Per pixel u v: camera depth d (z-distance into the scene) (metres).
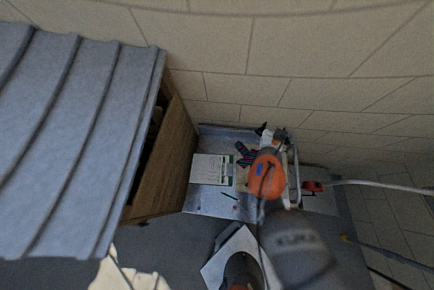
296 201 0.876
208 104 0.854
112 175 0.439
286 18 0.436
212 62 0.592
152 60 0.541
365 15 0.425
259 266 0.862
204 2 0.429
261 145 0.601
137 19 0.501
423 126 0.814
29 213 0.441
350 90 0.639
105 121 0.502
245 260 0.851
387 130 0.871
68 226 0.425
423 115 0.743
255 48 0.519
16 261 1.624
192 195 0.937
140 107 0.494
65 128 0.503
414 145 0.986
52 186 0.441
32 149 0.489
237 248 0.910
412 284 1.206
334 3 0.406
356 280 1.442
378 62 0.530
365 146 1.070
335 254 1.507
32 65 0.570
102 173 0.456
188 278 1.464
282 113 0.835
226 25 0.469
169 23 0.491
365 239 1.487
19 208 0.446
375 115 0.767
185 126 0.931
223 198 0.923
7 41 0.597
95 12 0.513
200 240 1.576
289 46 0.501
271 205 0.492
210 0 0.424
